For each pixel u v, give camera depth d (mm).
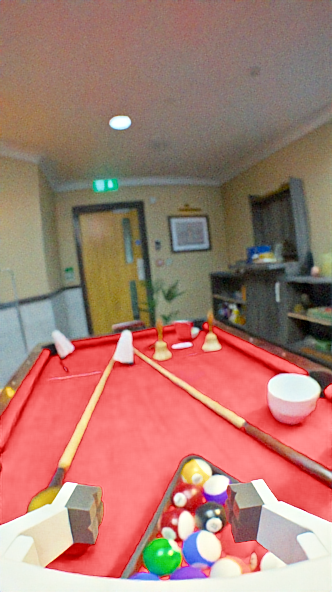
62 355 1012
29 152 1918
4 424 475
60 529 55
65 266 3210
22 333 1850
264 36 833
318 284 2081
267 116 1703
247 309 2849
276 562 156
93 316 3503
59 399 669
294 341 2232
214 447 424
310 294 2206
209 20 762
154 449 440
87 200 3158
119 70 1121
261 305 2556
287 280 2075
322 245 1982
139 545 215
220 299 3827
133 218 3458
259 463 358
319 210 1925
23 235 2005
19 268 1985
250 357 833
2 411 533
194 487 290
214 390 649
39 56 873
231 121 1833
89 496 68
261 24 755
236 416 484
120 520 277
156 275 3555
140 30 820
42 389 736
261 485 69
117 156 2455
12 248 1913
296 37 800
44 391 721
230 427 478
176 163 2841
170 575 178
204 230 3636
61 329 2659
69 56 929
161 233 3489
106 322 3564
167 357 928
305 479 294
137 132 1973
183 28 819
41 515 54
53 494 256
